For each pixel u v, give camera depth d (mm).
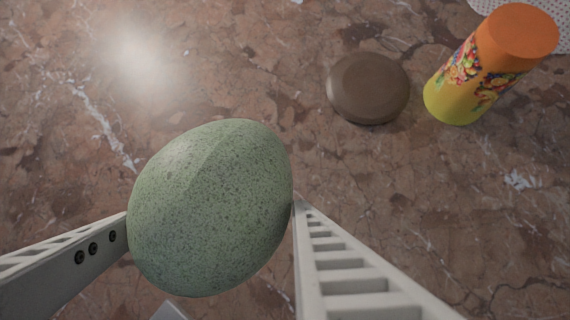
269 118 396
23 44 448
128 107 409
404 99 382
